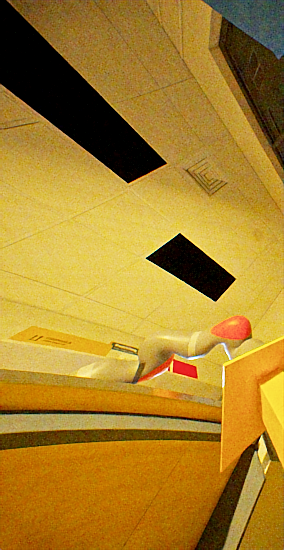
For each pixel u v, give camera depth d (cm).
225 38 175.9
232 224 254.2
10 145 145.5
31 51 149.9
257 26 53.2
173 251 208.2
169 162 200.0
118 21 175.7
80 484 42.6
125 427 42.3
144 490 50.3
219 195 237.6
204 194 225.2
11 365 91.5
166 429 47.5
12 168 146.1
